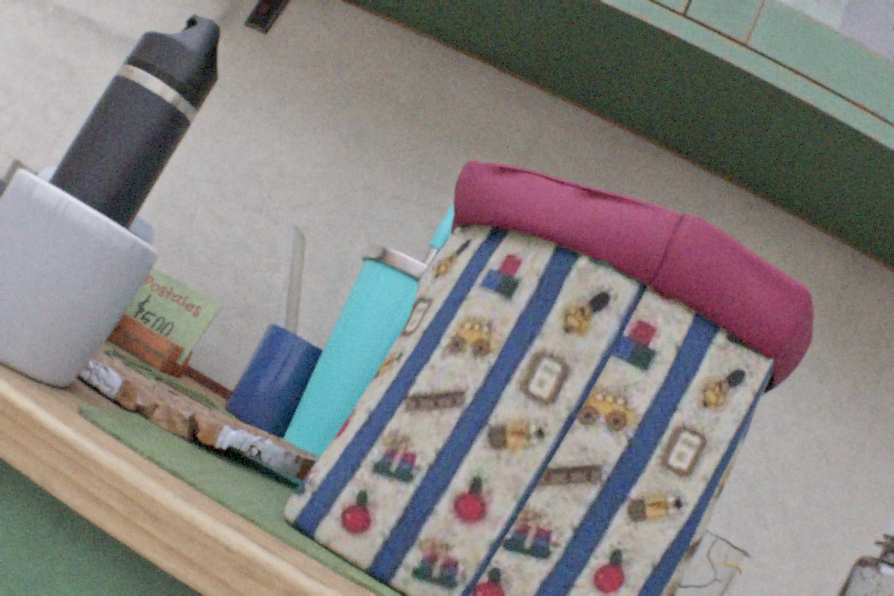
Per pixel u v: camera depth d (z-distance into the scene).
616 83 0.745
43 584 0.315
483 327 0.346
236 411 0.667
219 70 0.862
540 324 0.335
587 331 0.328
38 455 0.300
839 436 0.755
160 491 0.298
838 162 0.661
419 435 0.344
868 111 0.606
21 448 0.301
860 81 0.610
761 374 0.331
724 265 0.323
